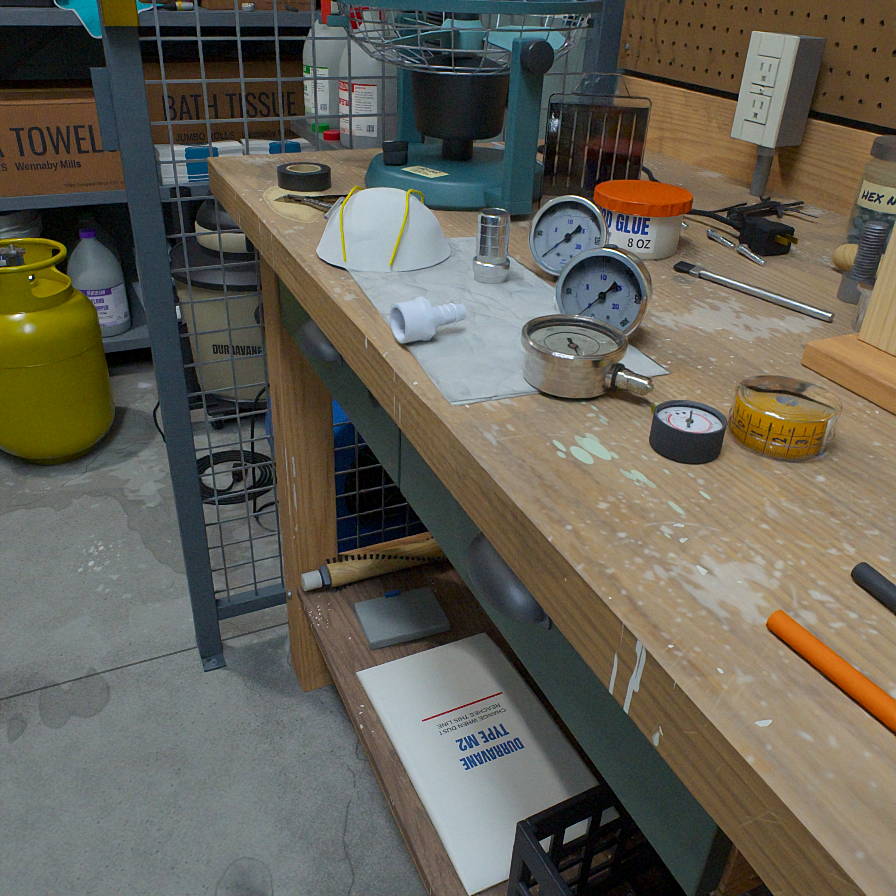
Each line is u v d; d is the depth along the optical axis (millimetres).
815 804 282
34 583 1697
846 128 926
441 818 966
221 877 1180
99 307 2404
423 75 895
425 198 899
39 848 1207
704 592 374
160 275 1161
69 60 2431
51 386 1920
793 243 792
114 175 2227
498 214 695
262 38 1087
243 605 1515
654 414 476
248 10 2192
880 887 257
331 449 1246
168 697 1455
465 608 1316
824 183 965
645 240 768
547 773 1025
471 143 959
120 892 1156
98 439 2084
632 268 574
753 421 475
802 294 716
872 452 487
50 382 1915
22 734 1377
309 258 750
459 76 878
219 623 1618
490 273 695
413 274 715
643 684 351
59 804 1269
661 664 336
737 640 348
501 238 684
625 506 430
